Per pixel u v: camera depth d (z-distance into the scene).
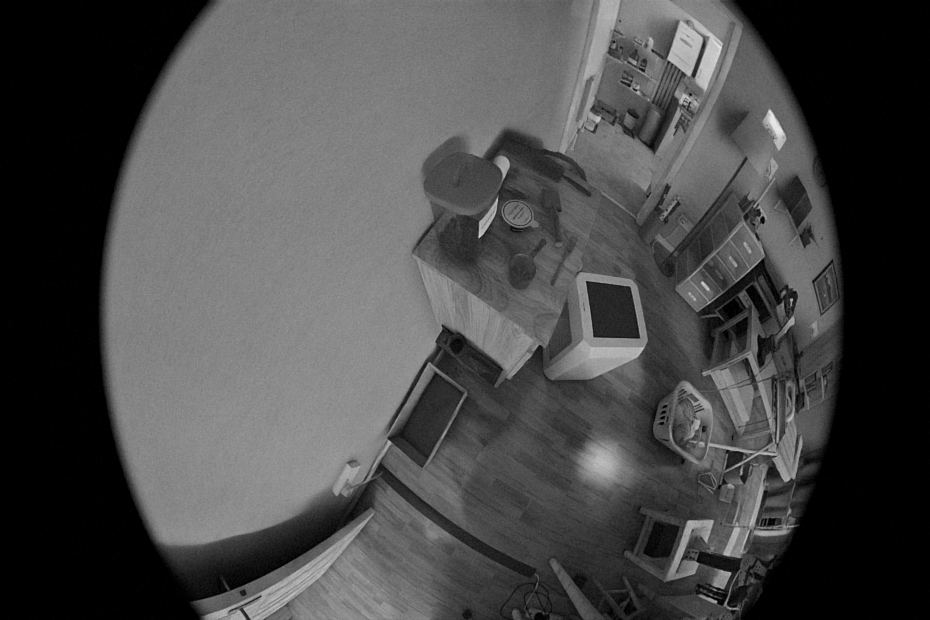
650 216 1.517
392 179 0.396
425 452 1.154
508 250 0.563
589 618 0.390
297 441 0.425
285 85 0.133
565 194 0.643
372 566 0.881
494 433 1.197
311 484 0.541
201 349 0.151
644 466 1.072
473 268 0.544
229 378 0.210
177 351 0.108
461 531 0.997
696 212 1.215
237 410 0.234
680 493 0.950
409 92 0.306
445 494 1.078
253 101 0.109
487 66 0.423
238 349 0.220
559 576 0.743
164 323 0.083
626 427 1.175
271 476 0.348
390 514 1.020
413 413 1.227
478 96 0.473
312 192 0.257
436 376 1.301
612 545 0.903
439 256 0.556
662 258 1.610
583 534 0.959
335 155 0.260
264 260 0.226
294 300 0.307
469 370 1.318
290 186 0.218
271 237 0.224
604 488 1.053
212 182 0.109
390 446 1.161
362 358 0.588
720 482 0.871
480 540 0.981
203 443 0.155
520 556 0.937
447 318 0.824
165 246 0.069
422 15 0.209
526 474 1.114
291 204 0.233
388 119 0.306
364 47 0.185
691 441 1.047
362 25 0.157
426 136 0.410
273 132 0.156
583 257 1.596
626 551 0.841
